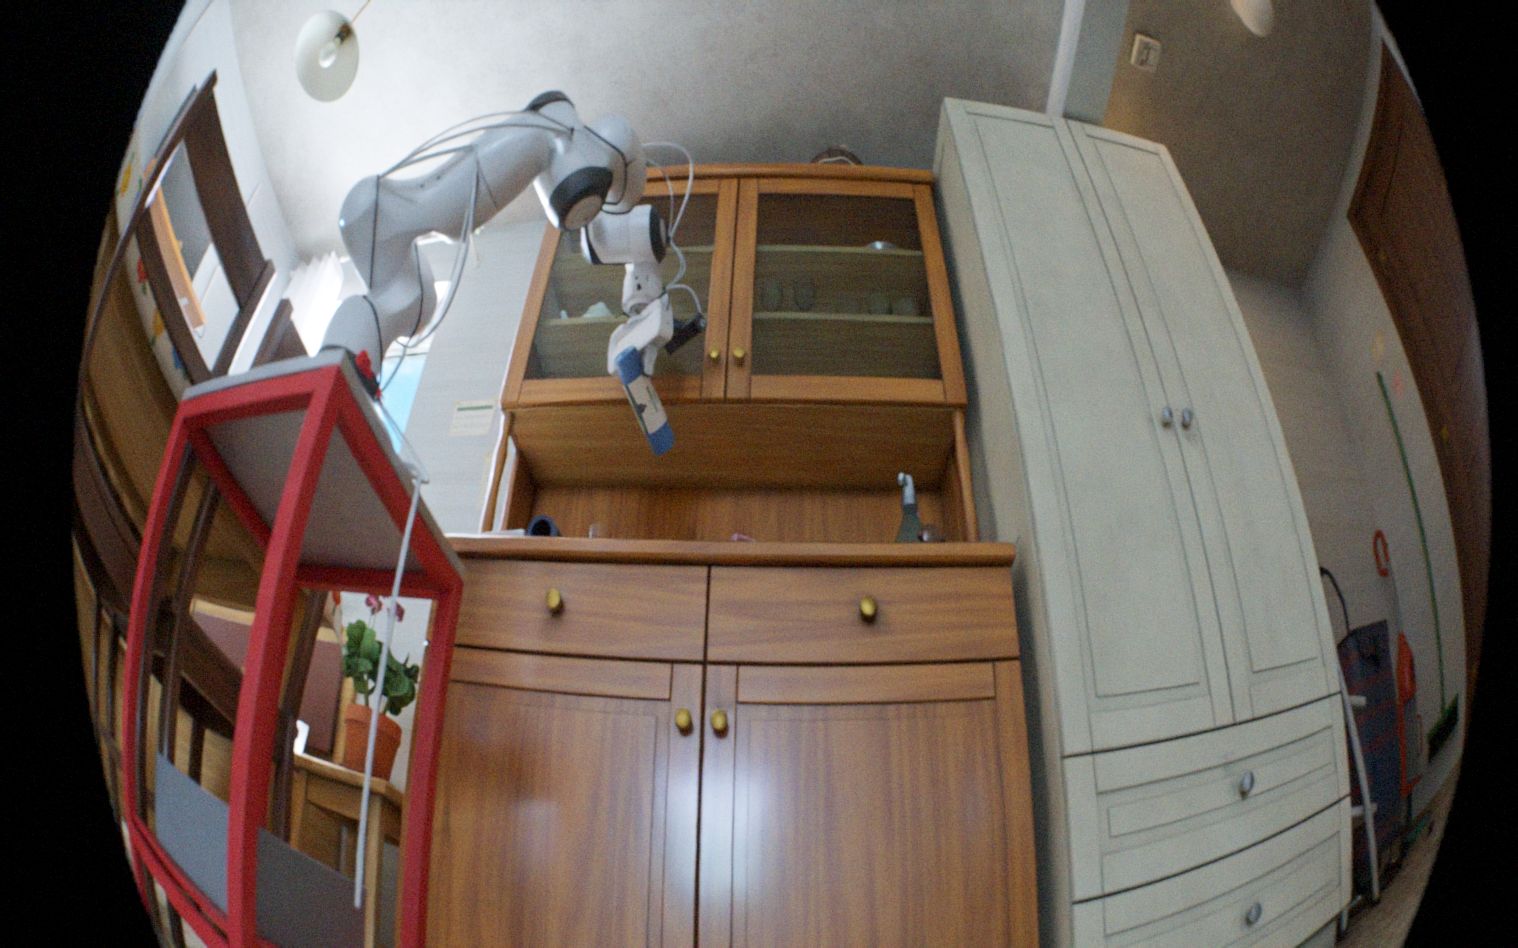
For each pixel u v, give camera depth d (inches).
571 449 67.01
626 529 69.20
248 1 50.59
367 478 26.32
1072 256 60.02
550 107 39.42
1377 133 54.94
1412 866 27.41
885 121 80.97
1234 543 46.68
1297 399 79.52
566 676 45.84
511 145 35.79
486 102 76.29
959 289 68.83
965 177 64.54
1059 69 70.70
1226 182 79.48
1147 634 43.64
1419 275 51.42
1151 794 38.77
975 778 42.97
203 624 60.34
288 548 19.24
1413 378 57.46
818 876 40.43
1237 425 51.91
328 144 75.34
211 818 16.24
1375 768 41.39
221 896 14.86
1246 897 34.45
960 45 72.24
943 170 73.56
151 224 17.32
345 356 23.00
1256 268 89.88
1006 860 40.46
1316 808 36.08
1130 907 35.37
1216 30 62.11
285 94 66.40
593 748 43.81
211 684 26.65
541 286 68.54
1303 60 58.91
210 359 66.67
